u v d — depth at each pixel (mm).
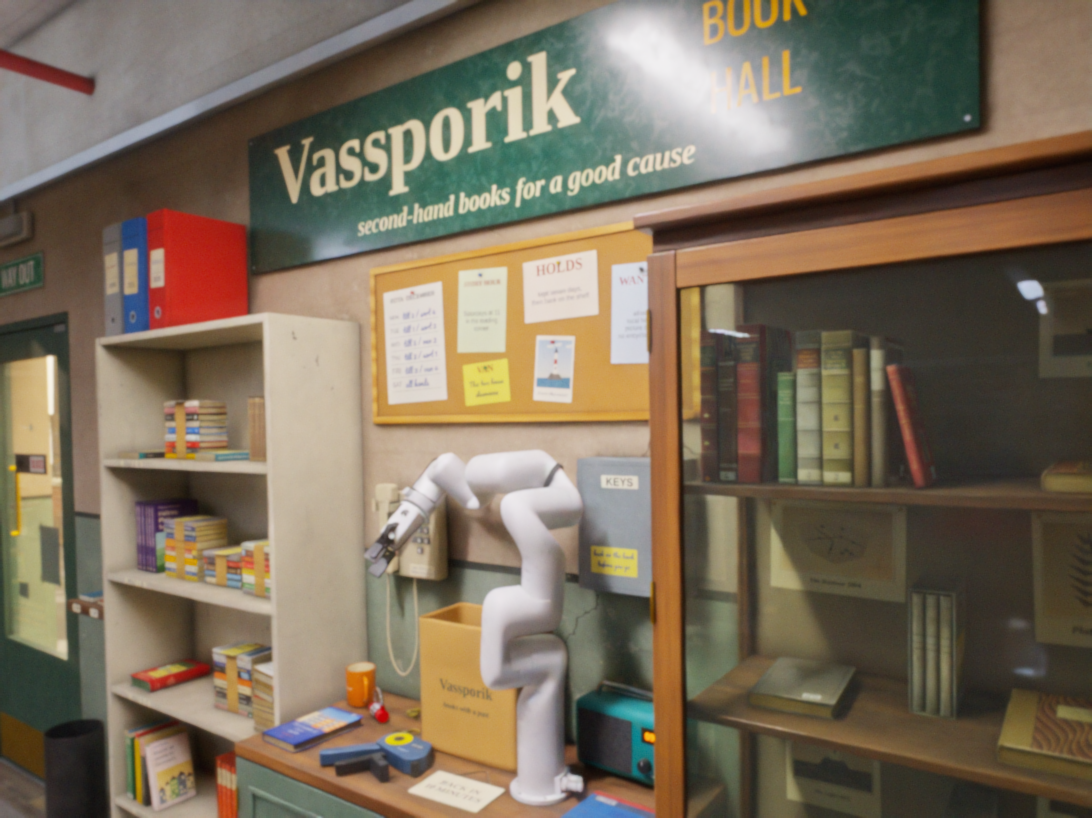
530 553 1467
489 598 1480
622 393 1672
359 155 2121
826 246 1040
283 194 2318
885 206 1016
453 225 1930
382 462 2125
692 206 1136
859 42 1368
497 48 1837
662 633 1196
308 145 2246
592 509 1640
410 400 2039
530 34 1780
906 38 1324
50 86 3235
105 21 2953
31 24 3262
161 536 2423
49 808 2826
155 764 2373
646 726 1530
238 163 2477
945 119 1293
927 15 1305
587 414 1718
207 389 2585
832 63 1396
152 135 2716
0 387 3678
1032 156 891
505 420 1852
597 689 1647
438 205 1957
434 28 1976
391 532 1773
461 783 1580
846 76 1383
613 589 1615
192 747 2670
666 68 1585
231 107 2492
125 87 2878
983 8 1273
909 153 1343
